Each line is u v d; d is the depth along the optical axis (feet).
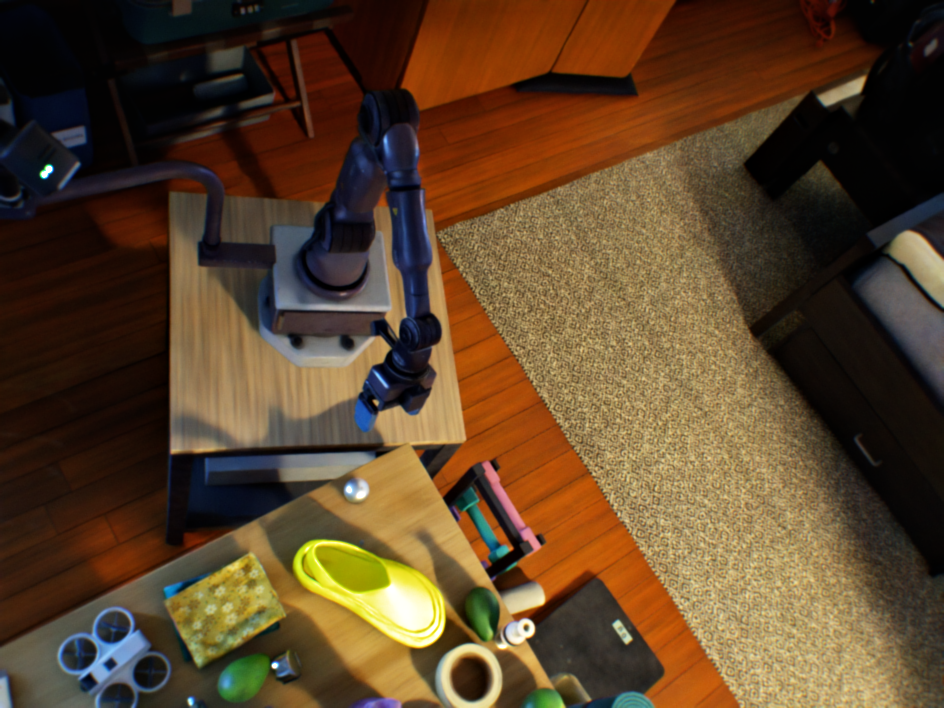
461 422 5.716
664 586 8.079
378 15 8.680
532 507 8.016
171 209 5.740
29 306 7.395
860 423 9.041
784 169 10.879
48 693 4.133
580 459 8.394
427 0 7.943
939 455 8.425
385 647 4.698
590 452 8.447
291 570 4.720
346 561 4.739
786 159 10.471
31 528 6.653
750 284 10.091
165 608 4.449
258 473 6.622
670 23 11.747
